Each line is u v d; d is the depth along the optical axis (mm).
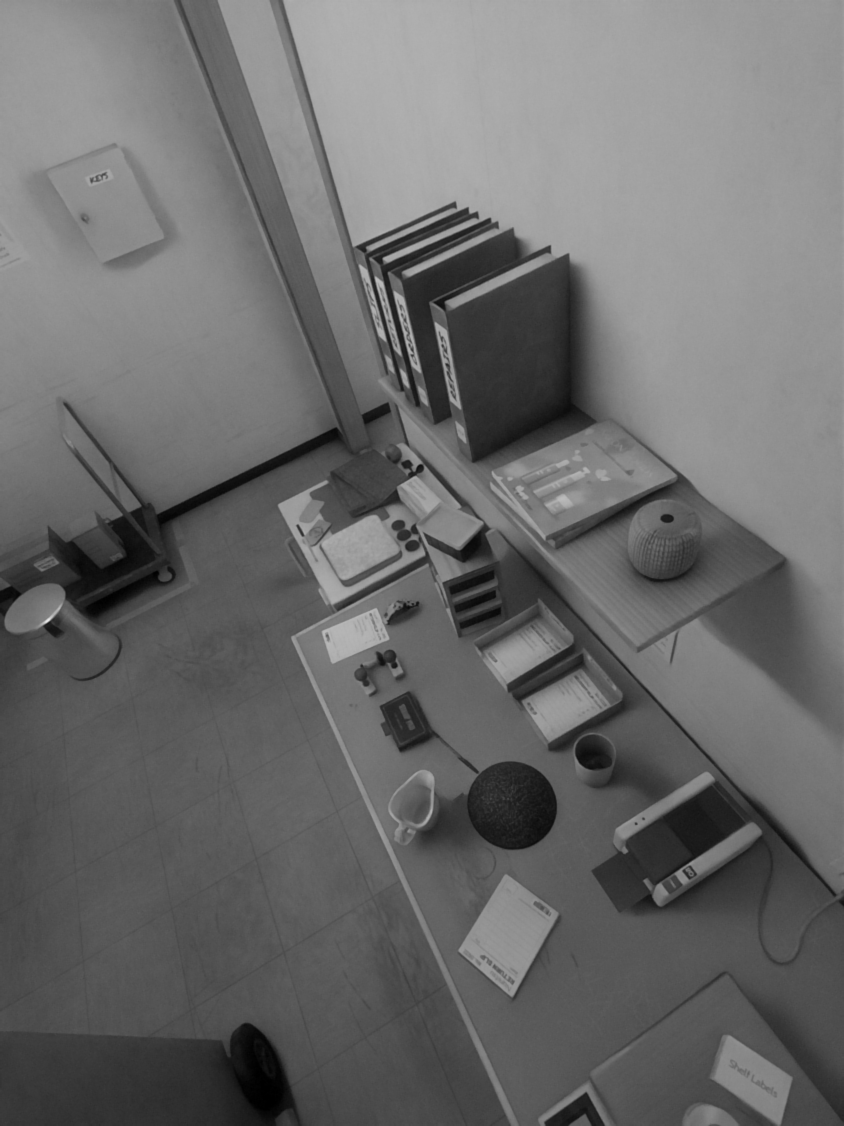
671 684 1091
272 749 2180
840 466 546
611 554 716
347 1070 1549
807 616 682
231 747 2222
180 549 2992
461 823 1101
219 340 2684
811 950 882
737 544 687
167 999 1741
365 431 3114
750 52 441
